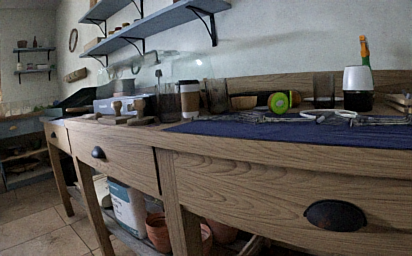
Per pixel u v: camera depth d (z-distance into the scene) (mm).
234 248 880
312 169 267
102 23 1724
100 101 904
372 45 619
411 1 479
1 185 1824
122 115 688
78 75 2034
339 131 300
